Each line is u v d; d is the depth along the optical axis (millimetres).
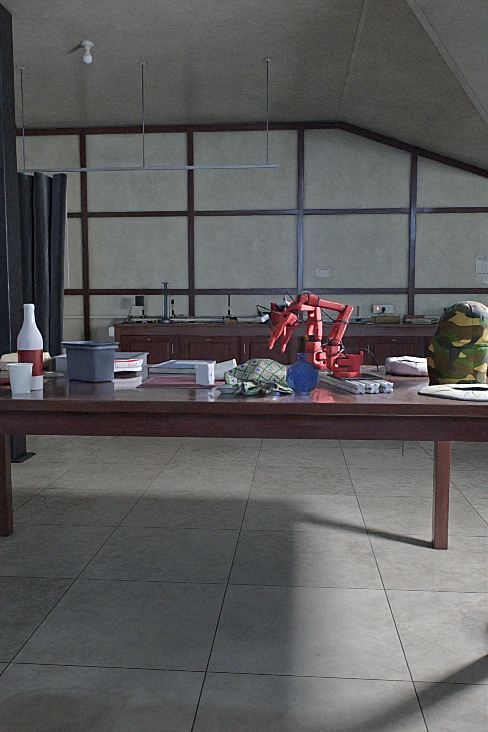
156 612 2290
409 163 6923
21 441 4546
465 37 4324
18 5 4213
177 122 6987
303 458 4518
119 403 1921
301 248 7076
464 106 5324
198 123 7028
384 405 1856
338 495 3660
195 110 6547
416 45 4537
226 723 1688
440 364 2276
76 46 4894
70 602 2367
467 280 6985
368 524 3185
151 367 2643
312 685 1854
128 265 7276
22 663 1969
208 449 4796
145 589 2473
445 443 2816
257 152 7044
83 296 7352
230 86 5815
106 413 2012
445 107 5492
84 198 7222
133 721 1697
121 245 7262
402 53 4744
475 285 6983
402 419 1937
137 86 5810
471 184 6890
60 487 3826
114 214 7214
